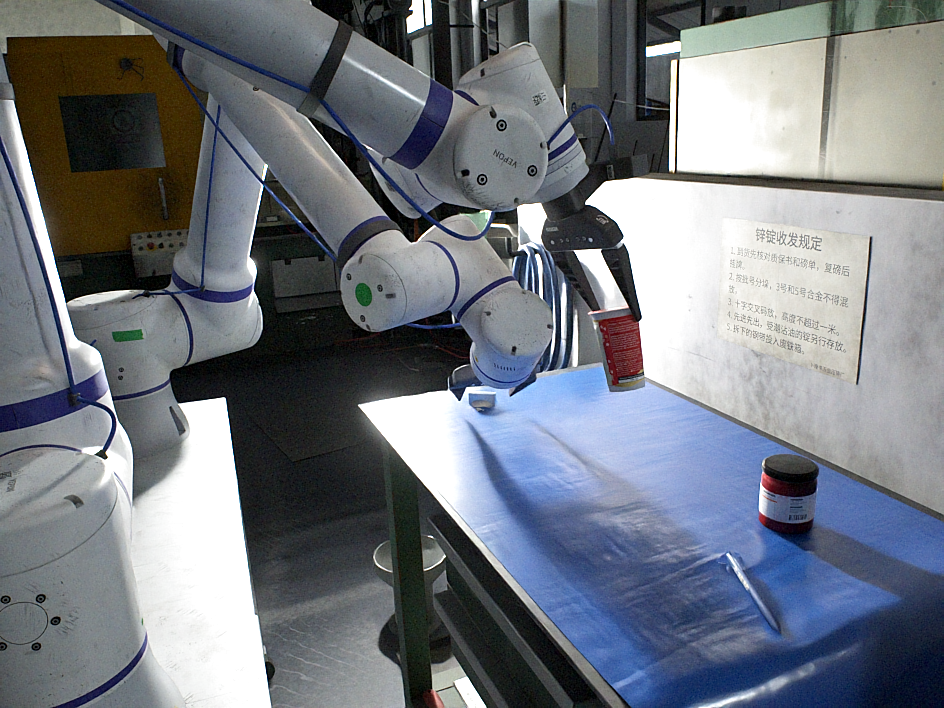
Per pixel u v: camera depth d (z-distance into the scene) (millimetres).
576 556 891
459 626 1072
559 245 1004
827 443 1145
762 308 1229
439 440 1246
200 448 1431
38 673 596
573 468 1122
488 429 1282
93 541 615
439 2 4436
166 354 1430
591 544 916
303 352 4852
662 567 861
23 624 582
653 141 7475
